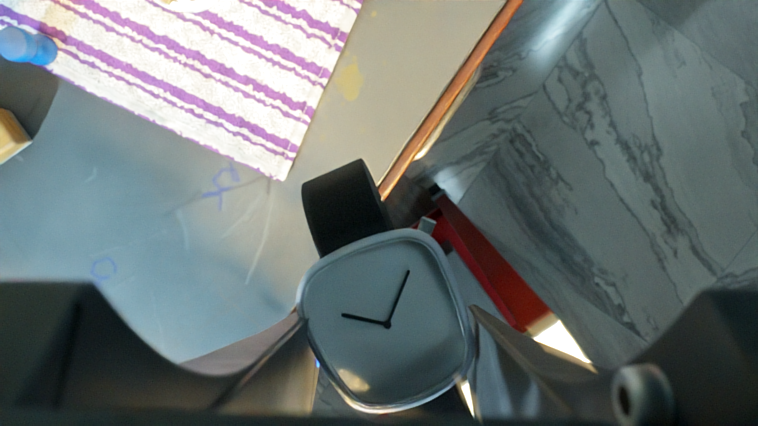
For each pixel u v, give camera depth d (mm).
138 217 425
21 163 421
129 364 52
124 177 421
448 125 1301
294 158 417
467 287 1024
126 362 52
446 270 131
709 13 1259
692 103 1286
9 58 368
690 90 1282
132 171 420
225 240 426
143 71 406
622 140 1300
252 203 422
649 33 1266
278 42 402
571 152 1305
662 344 51
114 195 423
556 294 1352
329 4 397
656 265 1339
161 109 409
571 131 1299
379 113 412
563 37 1271
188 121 410
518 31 1270
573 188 1317
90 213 425
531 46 1274
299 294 133
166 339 438
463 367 133
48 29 403
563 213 1325
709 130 1294
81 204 424
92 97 413
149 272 431
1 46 366
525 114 1295
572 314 1358
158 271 431
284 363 111
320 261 133
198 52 403
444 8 401
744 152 1299
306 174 419
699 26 1263
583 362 96
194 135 412
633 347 1367
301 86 405
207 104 408
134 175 421
